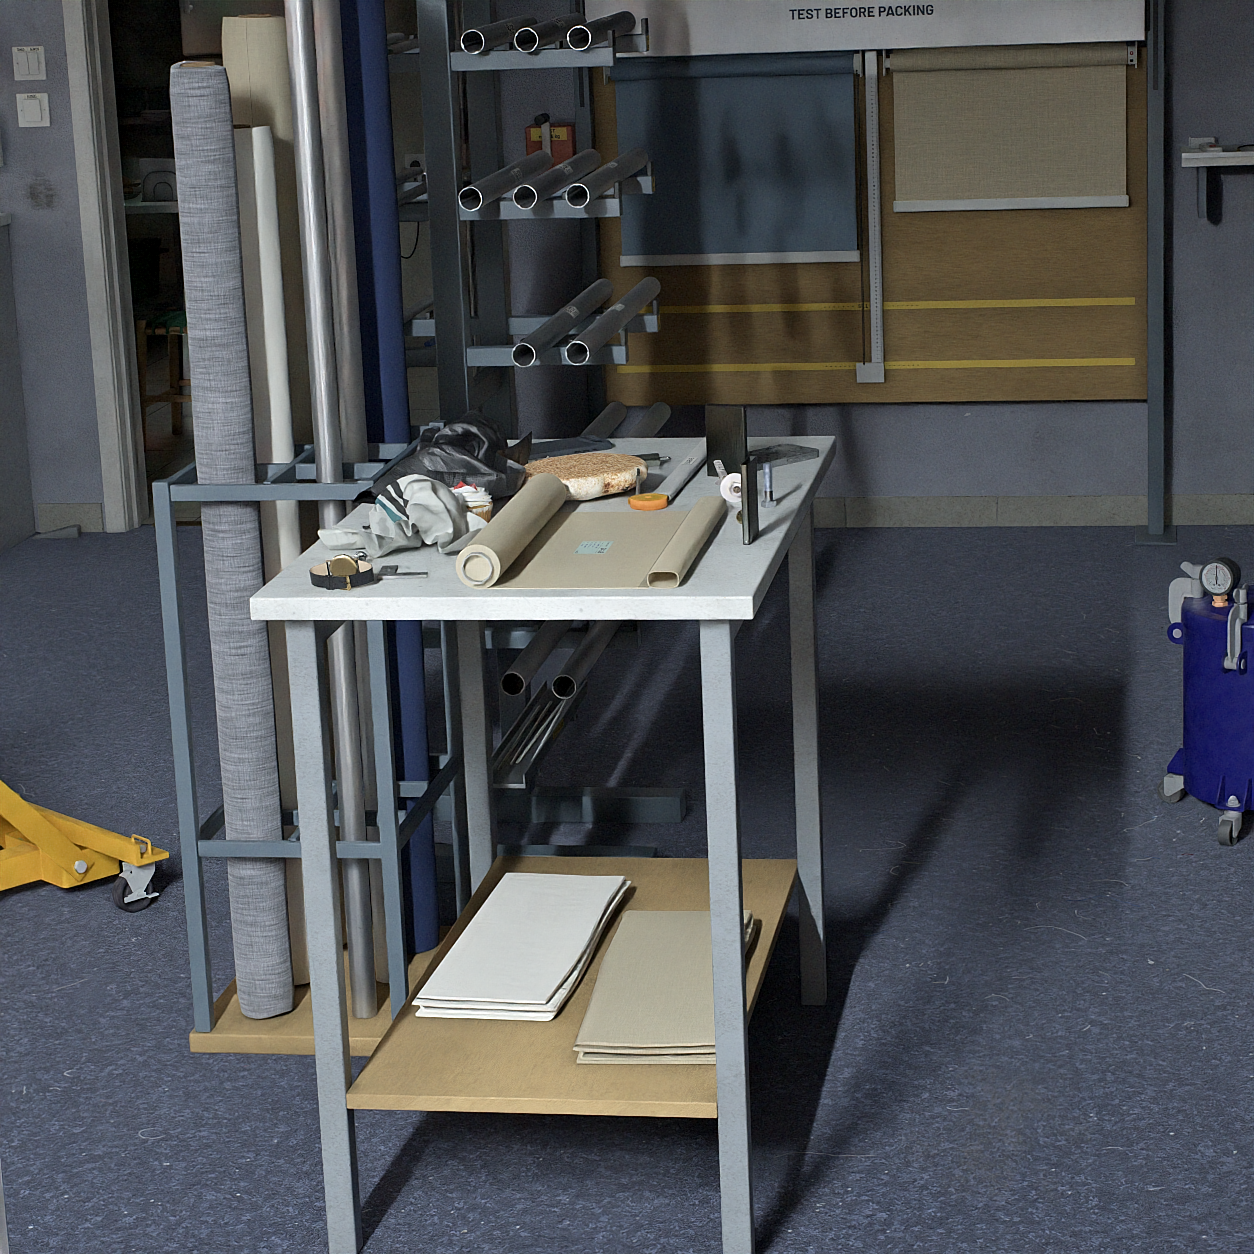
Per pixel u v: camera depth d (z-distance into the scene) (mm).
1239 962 4753
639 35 5239
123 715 6439
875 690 6382
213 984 4848
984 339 7670
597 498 4129
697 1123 4235
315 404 4377
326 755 3730
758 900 4459
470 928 4293
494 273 5370
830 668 6569
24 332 8179
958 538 7753
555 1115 4283
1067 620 6889
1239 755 5298
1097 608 6985
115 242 8128
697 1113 3747
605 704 6364
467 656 4604
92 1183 4126
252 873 4540
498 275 5370
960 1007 4618
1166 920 4951
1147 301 7535
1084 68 7441
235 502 4409
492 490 4053
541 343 4916
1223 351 7681
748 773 5842
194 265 4329
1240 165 7565
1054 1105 4245
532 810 5595
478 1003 4049
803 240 7650
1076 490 7826
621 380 7845
